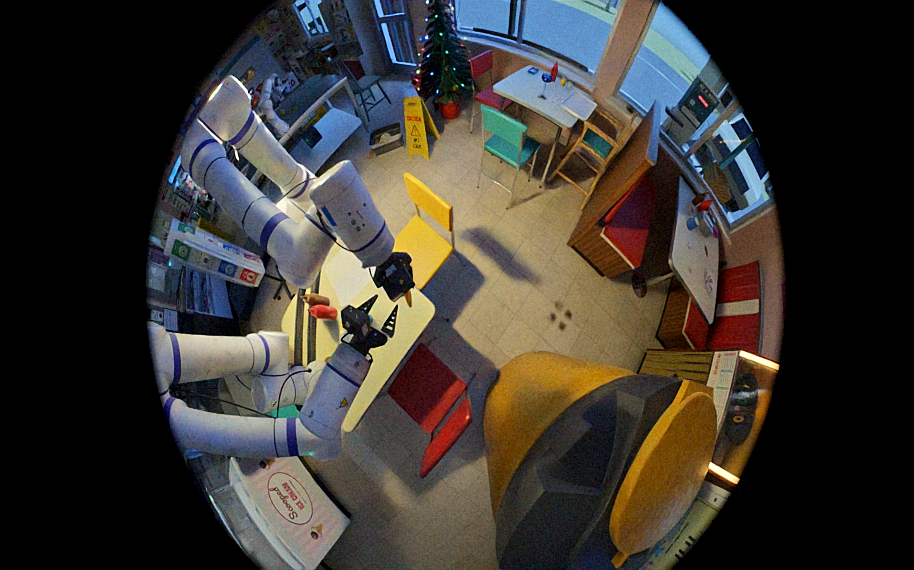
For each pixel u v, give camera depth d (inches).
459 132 77.98
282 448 10.38
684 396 10.39
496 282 63.44
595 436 14.63
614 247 47.55
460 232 67.51
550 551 10.18
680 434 9.17
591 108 42.34
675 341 46.09
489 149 53.07
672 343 48.07
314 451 12.78
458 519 47.54
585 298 60.79
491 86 60.26
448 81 60.38
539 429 21.03
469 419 26.39
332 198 9.80
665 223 58.68
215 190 7.35
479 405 56.22
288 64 104.02
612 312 59.19
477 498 49.34
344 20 54.56
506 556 10.48
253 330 64.95
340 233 11.88
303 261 12.76
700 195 31.43
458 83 61.26
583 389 21.98
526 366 43.45
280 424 11.49
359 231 12.22
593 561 8.23
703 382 24.40
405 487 50.91
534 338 59.35
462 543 44.71
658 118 26.06
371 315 33.35
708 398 9.26
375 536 45.24
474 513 47.94
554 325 59.74
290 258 12.09
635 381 16.08
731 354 18.30
